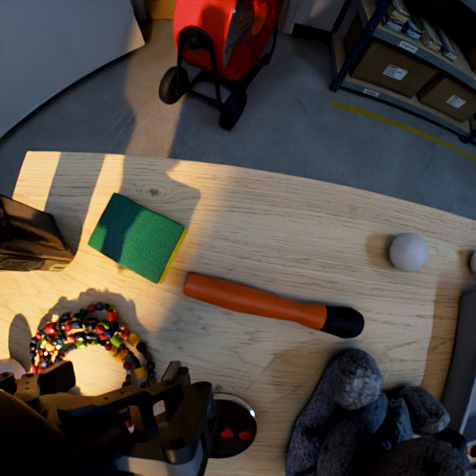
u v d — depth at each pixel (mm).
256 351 222
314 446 175
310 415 198
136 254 206
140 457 64
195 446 70
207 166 248
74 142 1134
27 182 232
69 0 715
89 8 812
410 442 119
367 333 231
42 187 233
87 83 1201
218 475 195
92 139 1143
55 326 198
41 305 212
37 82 958
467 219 265
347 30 1226
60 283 218
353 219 250
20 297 211
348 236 246
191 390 110
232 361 219
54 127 1142
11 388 100
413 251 207
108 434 69
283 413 212
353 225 249
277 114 1231
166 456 63
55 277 219
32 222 171
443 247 254
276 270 236
